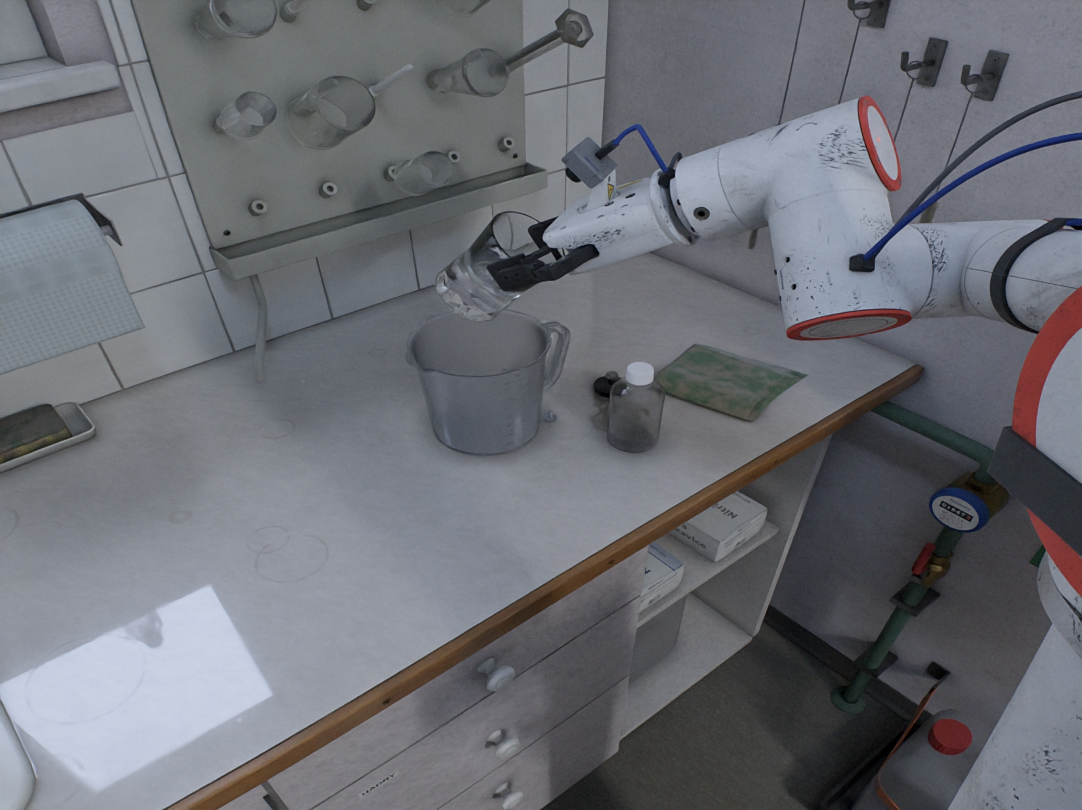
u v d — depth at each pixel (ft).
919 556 3.786
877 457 4.196
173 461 3.193
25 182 2.836
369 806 2.948
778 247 1.887
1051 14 2.602
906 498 4.196
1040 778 0.892
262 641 2.509
